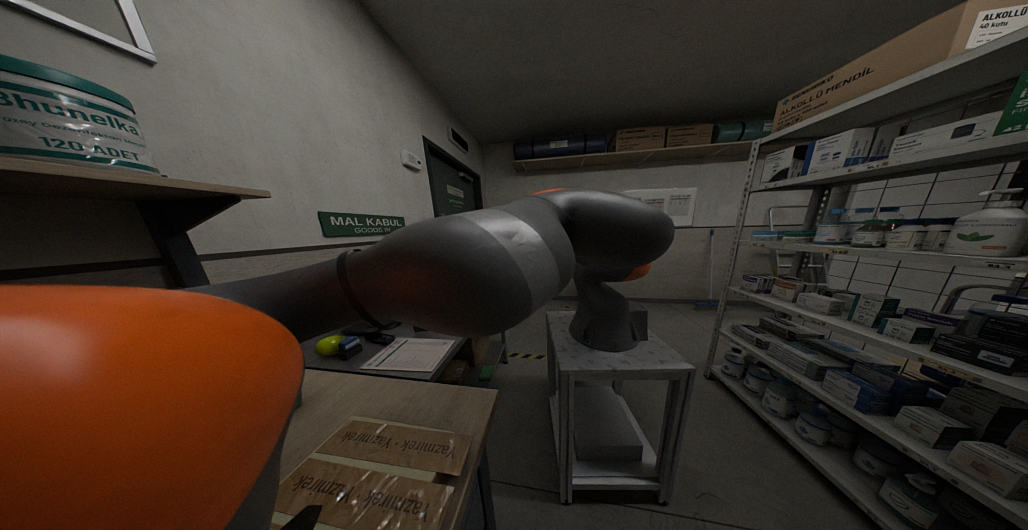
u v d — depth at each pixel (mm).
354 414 360
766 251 2099
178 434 54
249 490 80
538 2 863
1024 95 407
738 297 2254
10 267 295
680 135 1737
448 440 286
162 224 385
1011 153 531
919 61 518
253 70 537
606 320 627
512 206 172
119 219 369
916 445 530
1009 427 478
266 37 562
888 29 1032
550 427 950
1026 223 410
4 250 292
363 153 848
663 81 1363
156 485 51
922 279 1791
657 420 970
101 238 354
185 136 437
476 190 2203
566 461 640
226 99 492
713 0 875
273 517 213
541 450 853
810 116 735
